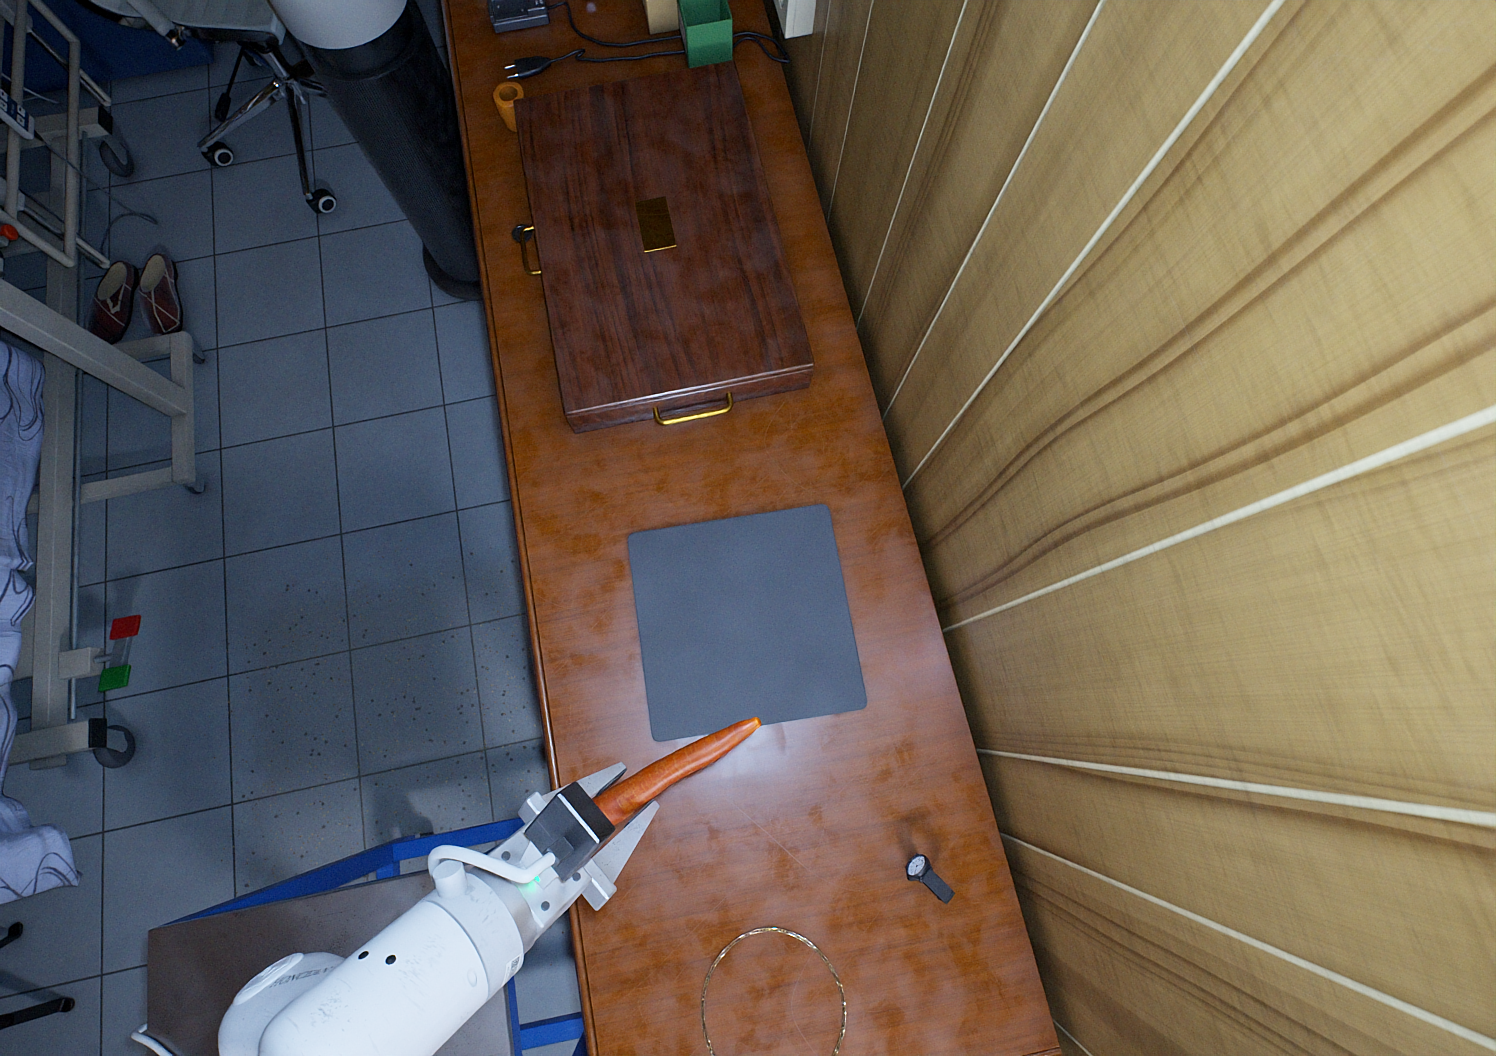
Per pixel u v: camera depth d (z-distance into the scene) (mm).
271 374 2012
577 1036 1413
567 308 965
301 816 1718
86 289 2087
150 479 1836
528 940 479
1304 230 333
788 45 1138
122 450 1960
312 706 1782
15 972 1641
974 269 665
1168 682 501
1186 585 462
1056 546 617
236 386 2004
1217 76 363
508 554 1873
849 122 925
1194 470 434
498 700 1780
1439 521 299
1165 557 477
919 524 971
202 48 2233
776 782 874
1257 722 425
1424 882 339
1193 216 396
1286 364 356
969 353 711
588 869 534
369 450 1951
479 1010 890
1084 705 625
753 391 978
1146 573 501
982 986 816
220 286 2084
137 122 2235
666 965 825
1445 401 287
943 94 656
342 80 1396
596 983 822
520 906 476
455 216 1795
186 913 1668
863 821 862
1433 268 282
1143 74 411
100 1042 1604
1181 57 382
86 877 1690
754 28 1165
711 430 990
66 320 1548
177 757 1755
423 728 1765
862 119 876
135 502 1922
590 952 830
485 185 1095
